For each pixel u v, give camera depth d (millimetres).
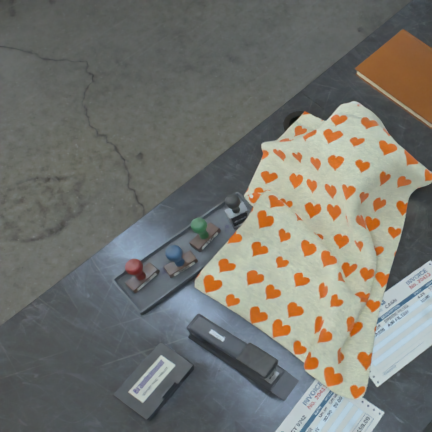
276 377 1333
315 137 1471
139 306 1414
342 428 1295
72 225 2645
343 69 1720
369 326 1385
